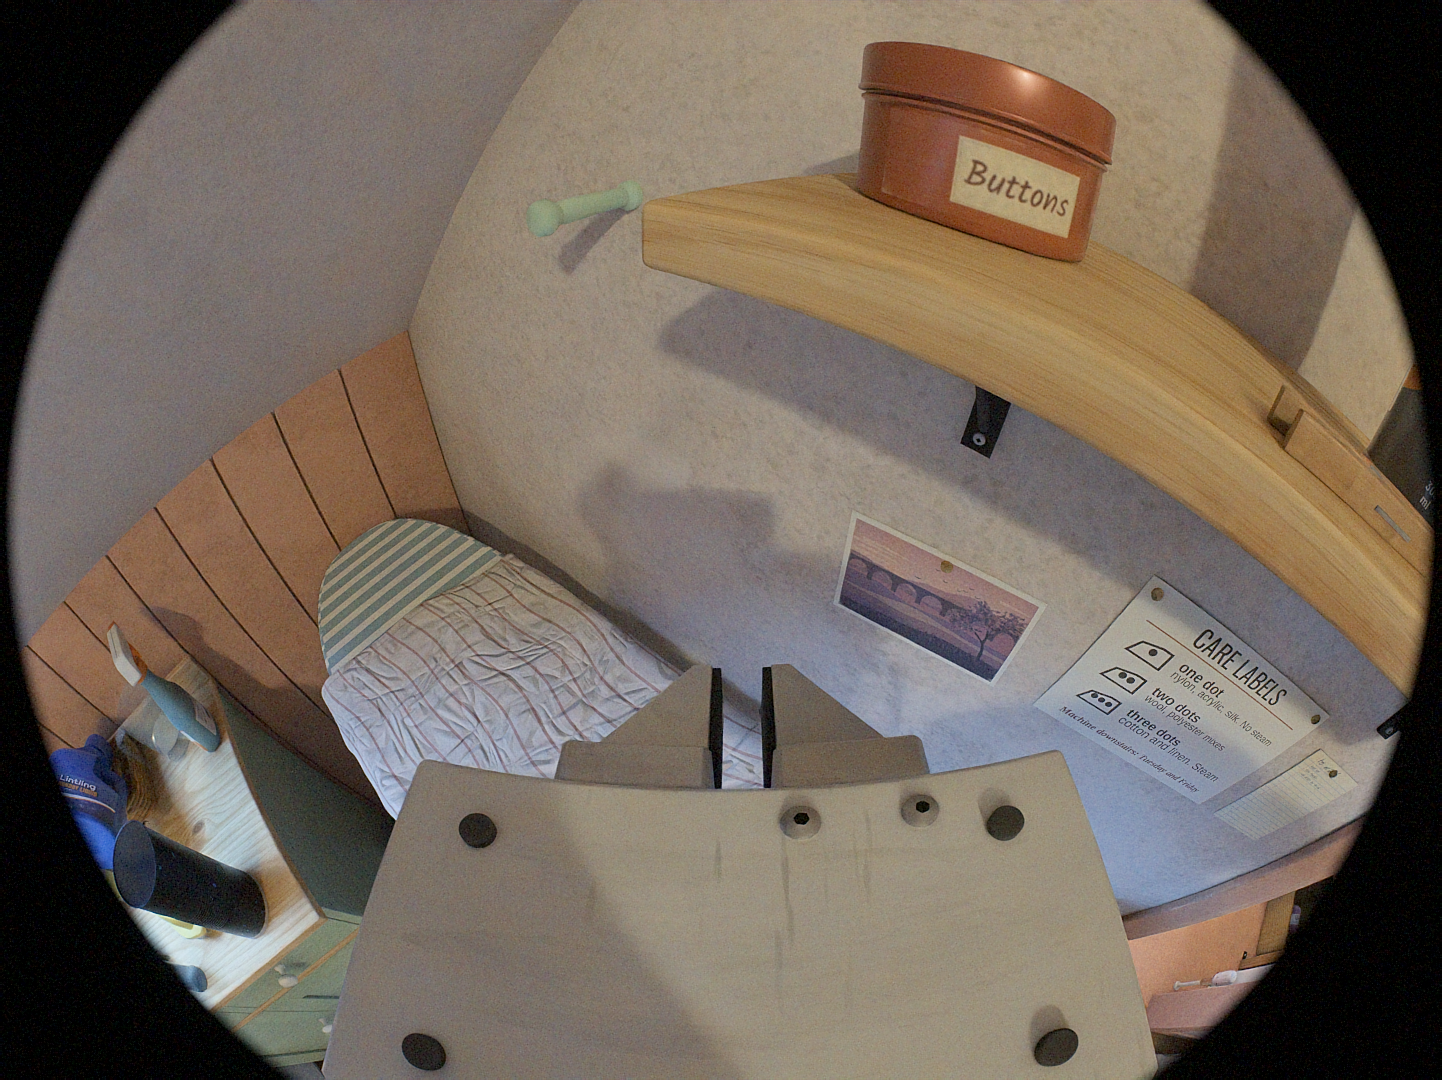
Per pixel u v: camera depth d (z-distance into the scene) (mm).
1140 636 250
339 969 442
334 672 552
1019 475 264
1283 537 54
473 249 464
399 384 717
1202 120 92
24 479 122
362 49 152
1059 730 335
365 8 121
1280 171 77
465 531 981
